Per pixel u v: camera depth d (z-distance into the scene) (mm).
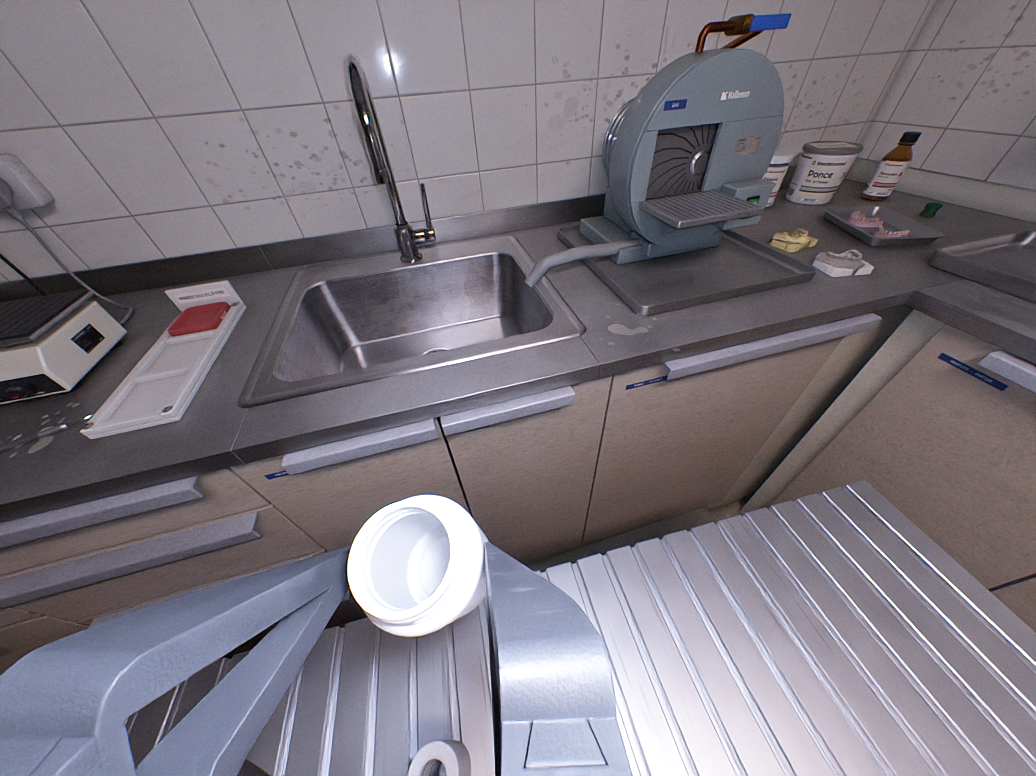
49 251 674
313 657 405
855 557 451
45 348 507
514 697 56
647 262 754
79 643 61
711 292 647
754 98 568
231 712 82
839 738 335
